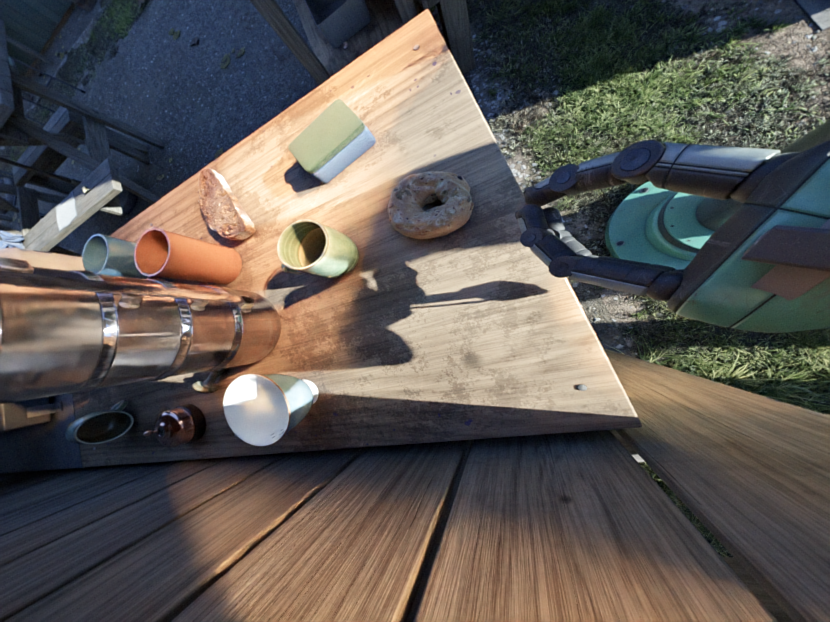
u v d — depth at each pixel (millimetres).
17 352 159
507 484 199
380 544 166
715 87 834
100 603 168
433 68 280
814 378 740
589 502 162
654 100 887
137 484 404
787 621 243
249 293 335
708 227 726
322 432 322
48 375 176
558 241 157
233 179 396
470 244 260
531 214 162
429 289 275
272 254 362
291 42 921
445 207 240
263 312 320
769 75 788
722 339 813
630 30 919
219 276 364
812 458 157
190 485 348
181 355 242
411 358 280
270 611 136
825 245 72
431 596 125
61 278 177
